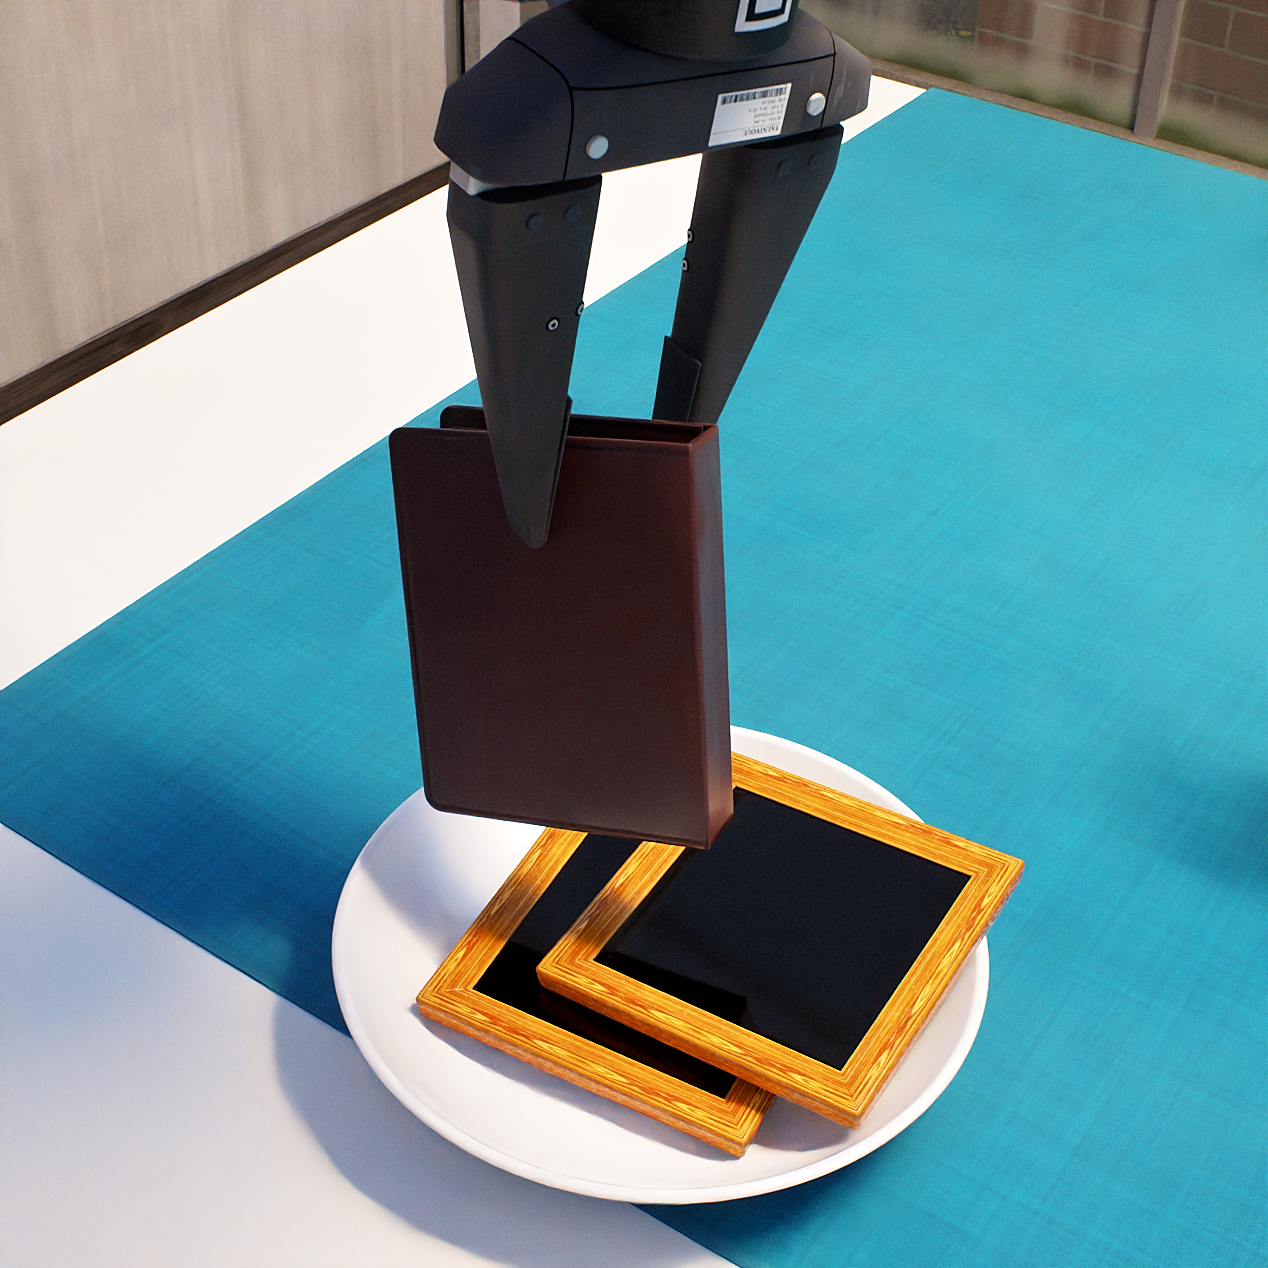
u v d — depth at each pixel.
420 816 0.657
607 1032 0.598
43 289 1.779
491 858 0.669
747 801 0.658
